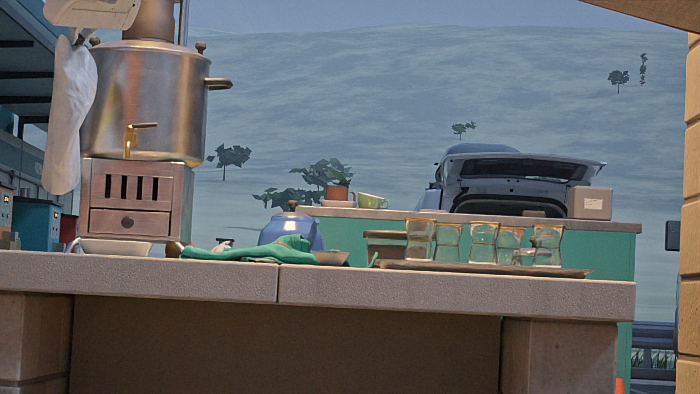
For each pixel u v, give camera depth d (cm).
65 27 1710.3
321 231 509.6
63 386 313.9
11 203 1319.6
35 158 1631.9
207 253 289.3
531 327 271.8
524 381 275.5
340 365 316.1
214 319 316.7
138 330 316.6
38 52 1173.5
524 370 276.4
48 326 295.0
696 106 288.9
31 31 1072.7
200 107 302.6
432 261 282.1
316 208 510.2
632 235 509.7
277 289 269.2
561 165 1224.1
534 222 509.9
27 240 1488.7
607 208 519.3
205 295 268.6
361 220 509.9
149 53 295.5
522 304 268.5
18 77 1268.1
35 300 281.1
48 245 1491.0
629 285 268.8
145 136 294.4
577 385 270.7
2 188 1284.4
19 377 271.3
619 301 268.6
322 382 315.9
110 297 317.0
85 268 268.9
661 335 1860.4
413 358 316.2
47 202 1489.8
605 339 271.3
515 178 1312.0
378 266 316.9
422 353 316.3
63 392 314.2
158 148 295.0
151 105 295.0
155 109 295.2
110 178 314.0
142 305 316.9
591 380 270.8
